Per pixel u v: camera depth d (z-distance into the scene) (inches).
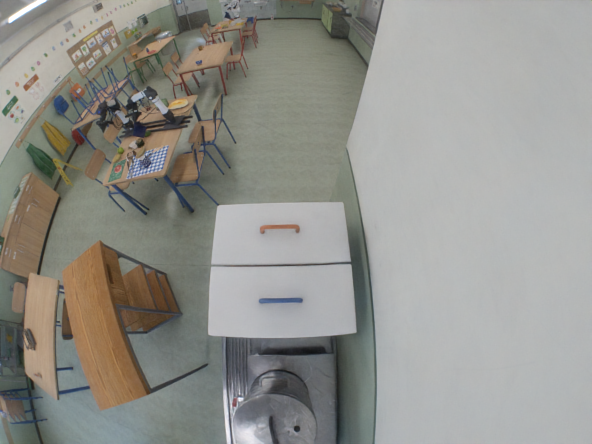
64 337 38.57
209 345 69.49
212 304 21.17
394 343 16.58
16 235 56.96
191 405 59.89
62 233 86.09
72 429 42.43
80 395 53.28
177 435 53.74
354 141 27.14
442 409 8.30
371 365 21.26
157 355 66.69
